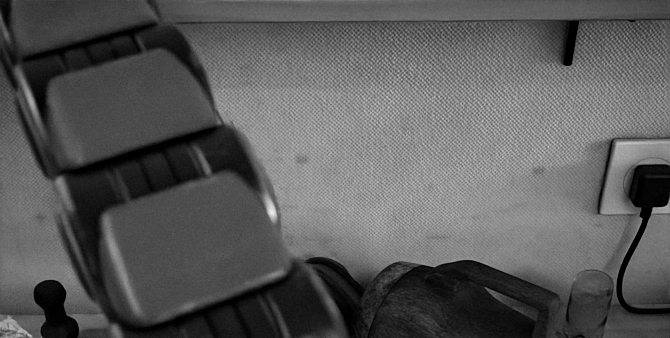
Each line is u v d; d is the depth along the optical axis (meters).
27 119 0.297
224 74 0.806
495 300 0.791
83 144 0.275
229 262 0.260
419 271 0.805
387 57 0.801
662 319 0.953
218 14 0.601
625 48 0.804
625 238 0.941
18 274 0.943
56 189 0.272
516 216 0.918
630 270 0.970
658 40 0.800
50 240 0.917
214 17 0.602
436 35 0.789
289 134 0.848
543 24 0.786
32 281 0.950
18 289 0.956
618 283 0.943
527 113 0.842
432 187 0.892
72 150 0.275
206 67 0.801
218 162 0.275
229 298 0.261
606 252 0.952
